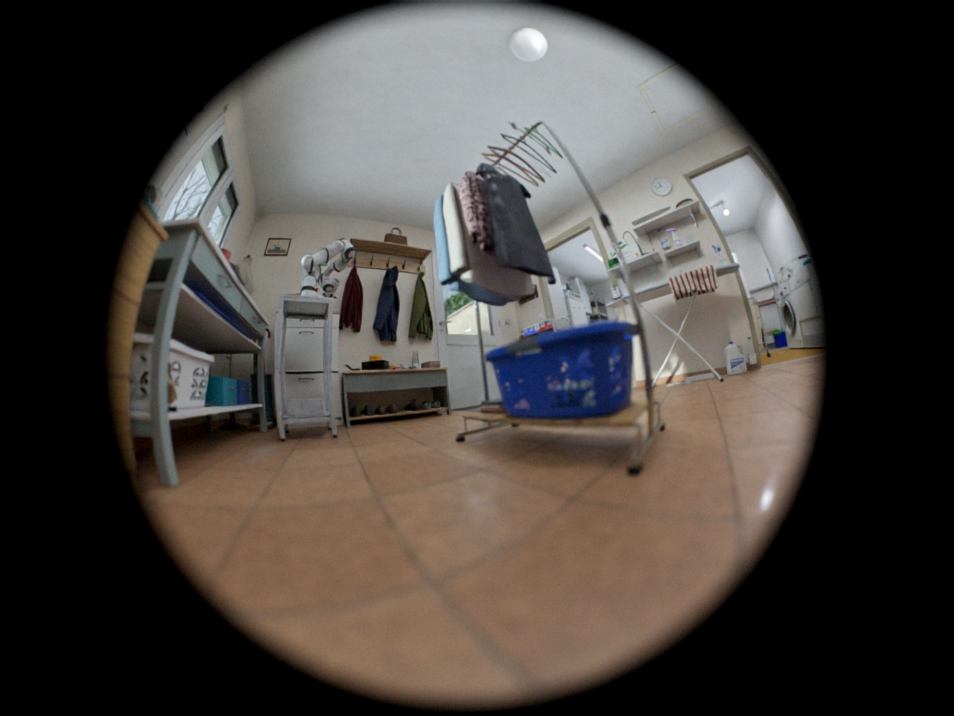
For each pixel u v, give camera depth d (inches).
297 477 20.82
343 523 12.95
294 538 9.43
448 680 2.10
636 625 2.64
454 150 62.62
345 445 40.26
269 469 21.43
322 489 18.76
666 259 61.86
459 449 36.07
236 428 44.67
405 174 71.73
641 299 66.25
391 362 92.23
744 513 4.19
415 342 99.70
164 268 11.05
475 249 39.49
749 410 14.92
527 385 29.08
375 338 90.07
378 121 44.11
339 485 20.51
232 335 33.78
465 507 16.53
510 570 8.26
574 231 98.21
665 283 51.84
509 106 43.07
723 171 38.61
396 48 20.22
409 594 6.66
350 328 84.76
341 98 31.42
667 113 28.30
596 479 16.96
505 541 11.11
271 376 59.78
